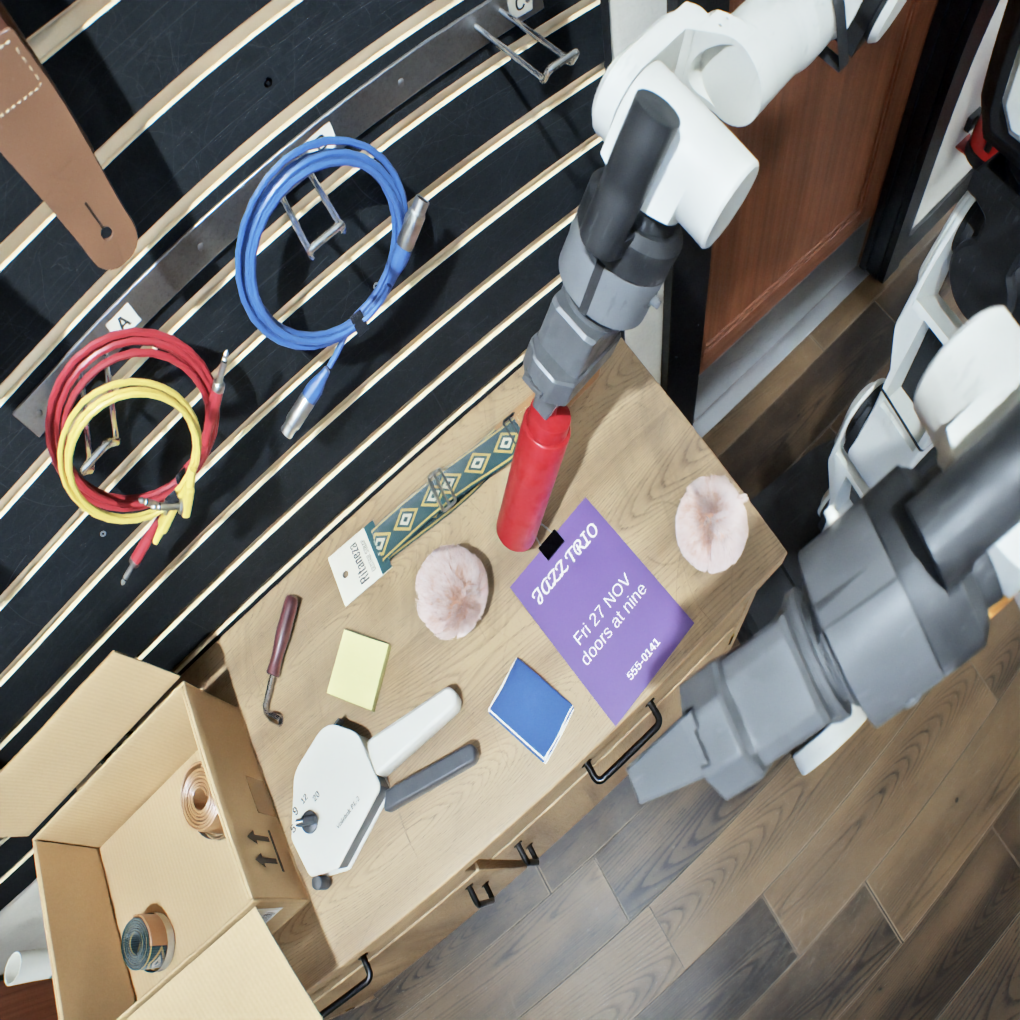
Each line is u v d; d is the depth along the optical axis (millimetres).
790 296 1610
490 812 702
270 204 479
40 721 714
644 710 867
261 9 420
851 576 255
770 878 1274
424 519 841
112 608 694
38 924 1053
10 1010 1048
